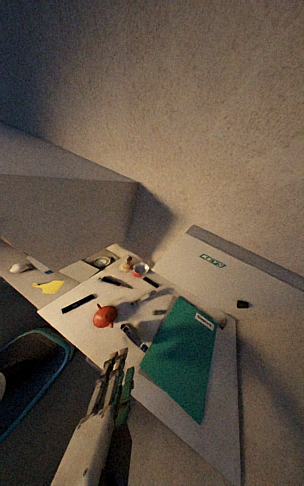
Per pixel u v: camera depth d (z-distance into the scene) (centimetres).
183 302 51.9
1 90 34.0
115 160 30.8
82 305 40.1
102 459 12.7
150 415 53.7
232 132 17.7
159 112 20.2
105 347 33.7
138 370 32.2
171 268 39.4
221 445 27.0
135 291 50.0
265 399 31.2
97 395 18.6
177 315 46.5
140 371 31.8
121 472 12.4
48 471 54.4
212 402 31.8
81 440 13.8
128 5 14.9
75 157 31.2
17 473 52.3
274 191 19.7
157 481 35.6
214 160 20.9
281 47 12.2
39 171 16.2
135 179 31.7
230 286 30.5
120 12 15.5
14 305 95.5
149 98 19.7
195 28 13.7
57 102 28.1
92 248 37.7
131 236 52.8
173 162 24.3
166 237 41.4
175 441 39.4
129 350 34.8
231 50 13.6
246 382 36.7
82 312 38.6
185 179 25.4
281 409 28.2
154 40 15.7
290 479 21.8
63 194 18.8
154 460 40.0
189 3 13.0
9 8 20.8
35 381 62.7
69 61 21.7
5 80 31.1
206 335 44.0
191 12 13.2
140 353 35.0
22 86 29.8
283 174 18.0
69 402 69.6
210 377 35.7
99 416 15.7
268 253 27.2
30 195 15.7
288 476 22.2
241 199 22.8
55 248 25.8
